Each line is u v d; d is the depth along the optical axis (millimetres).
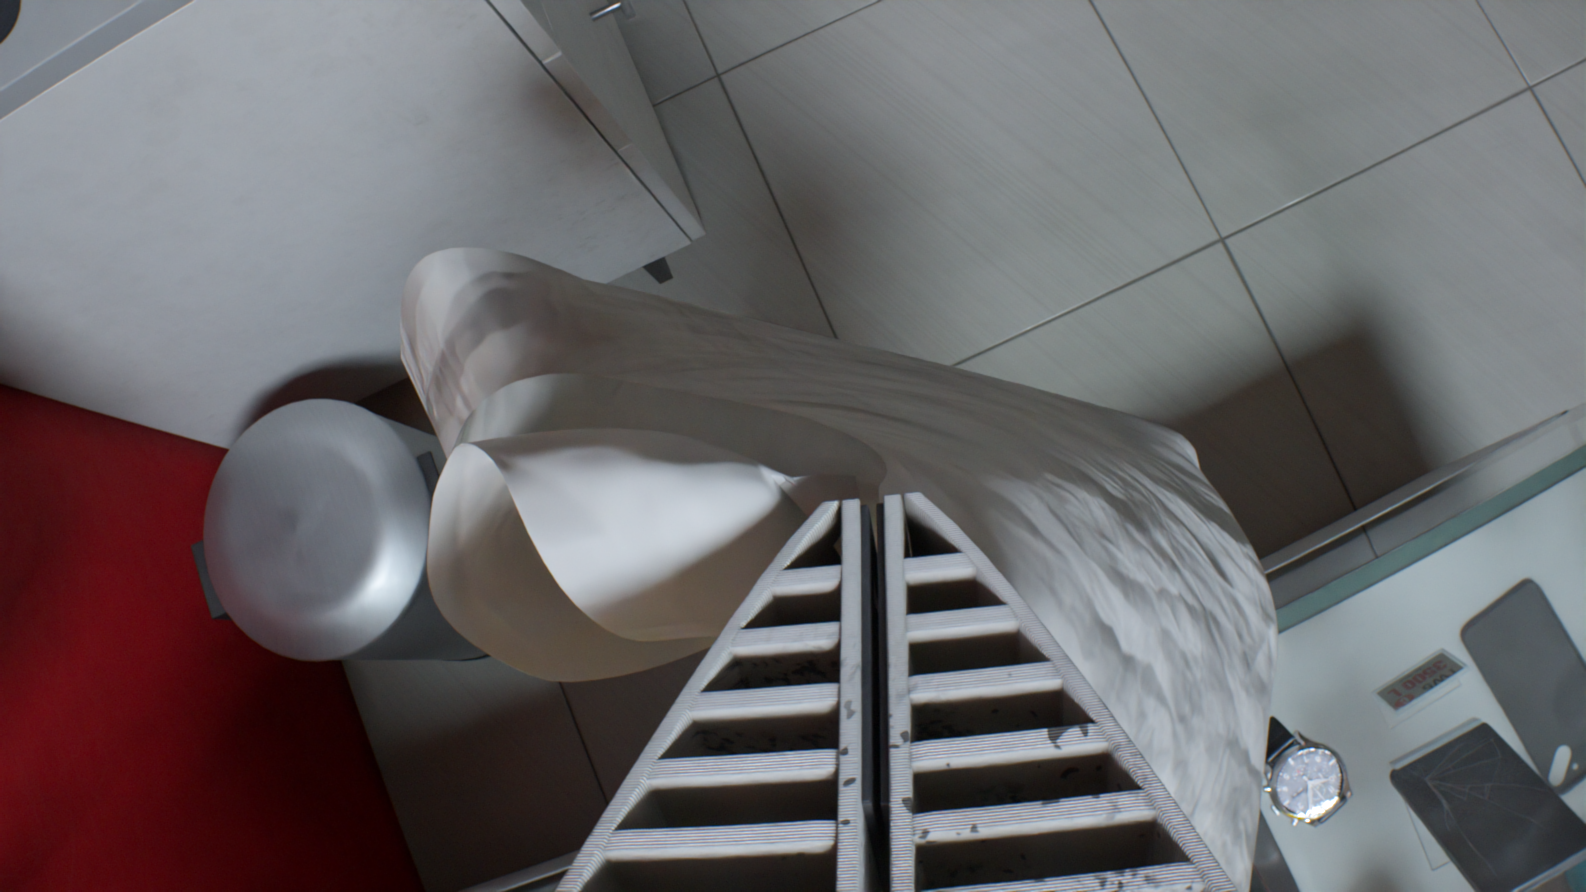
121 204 997
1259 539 1426
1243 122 1541
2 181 897
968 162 1598
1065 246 1551
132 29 816
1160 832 128
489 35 1004
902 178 1610
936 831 131
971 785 141
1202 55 1571
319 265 1235
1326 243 1487
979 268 1566
